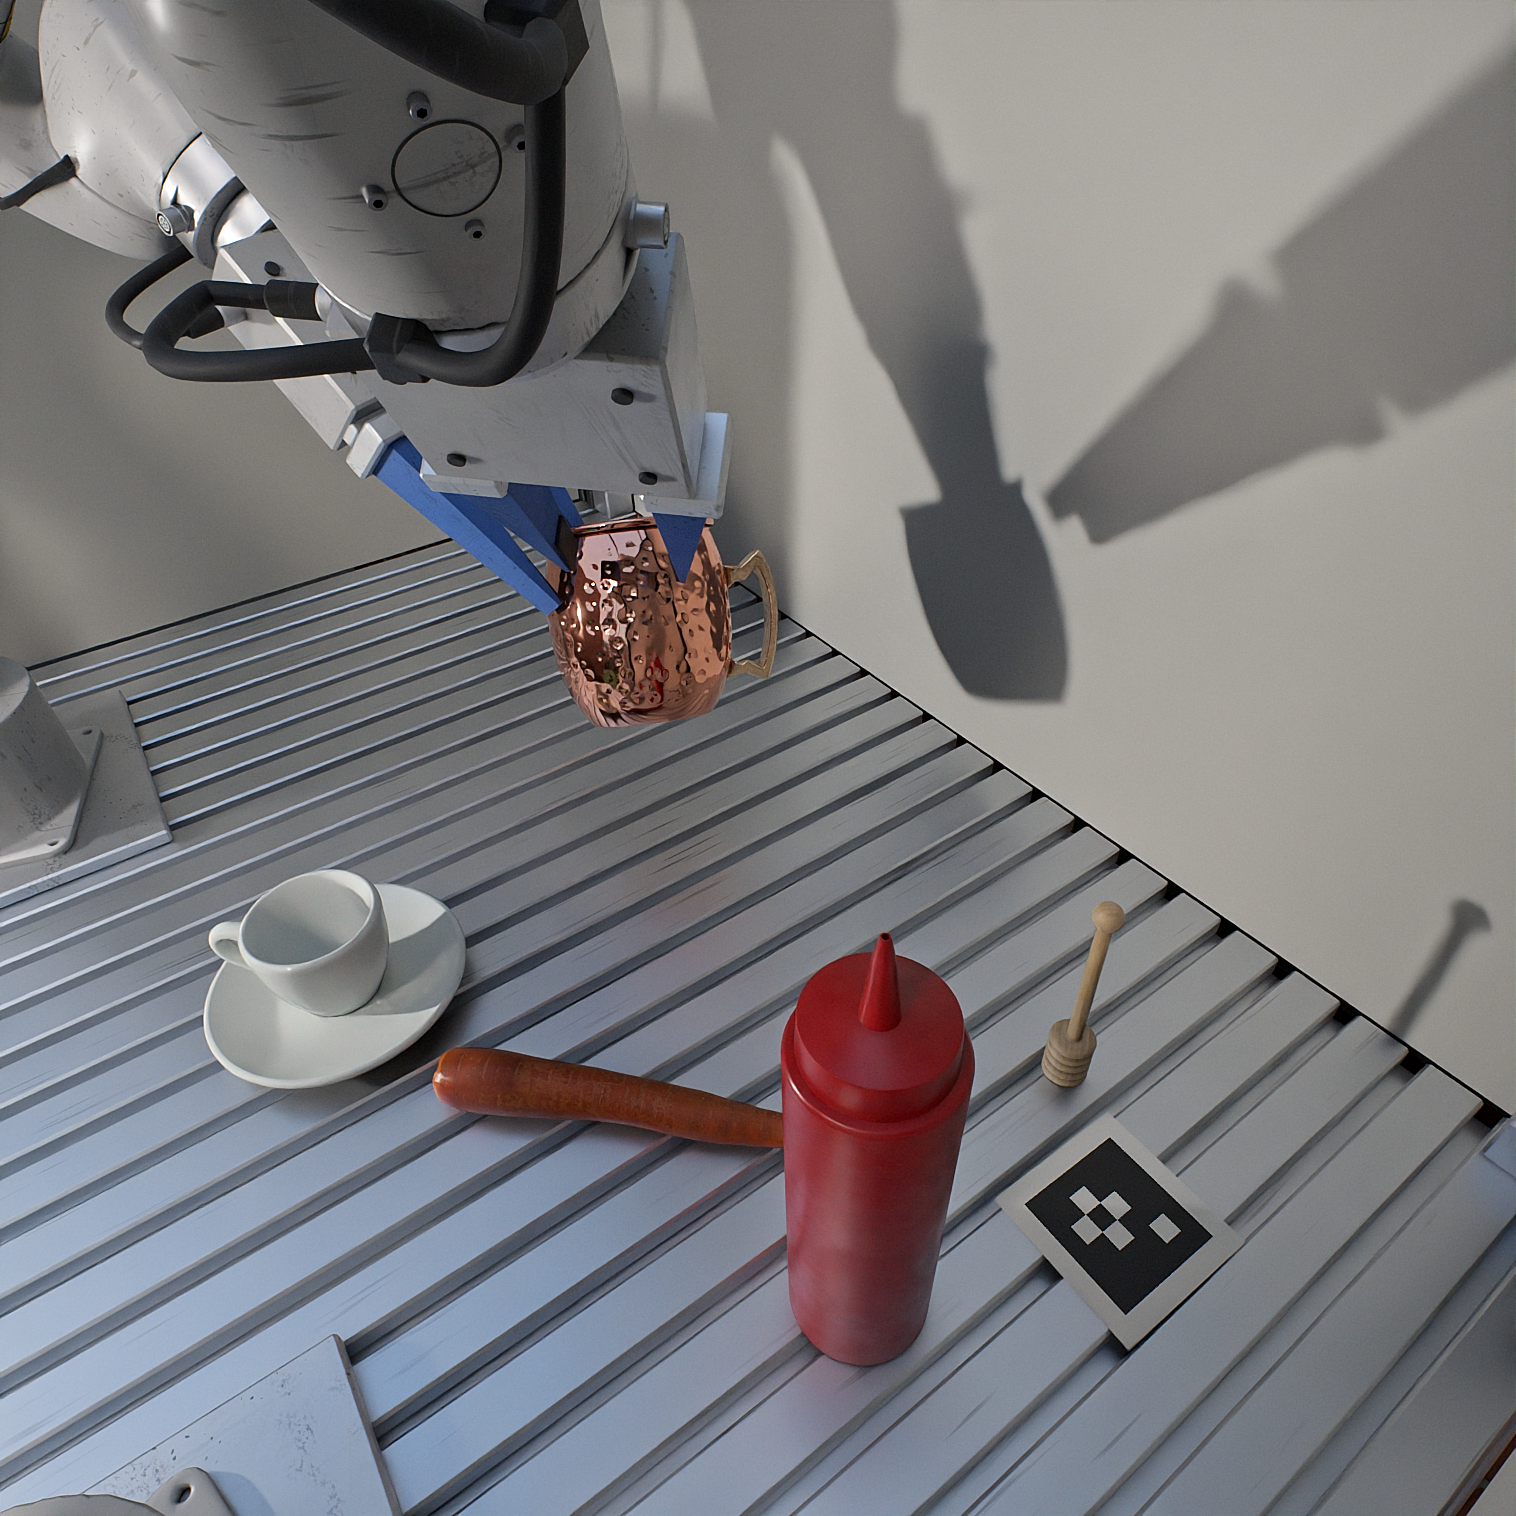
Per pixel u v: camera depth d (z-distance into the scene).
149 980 0.509
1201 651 0.460
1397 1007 0.448
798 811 0.590
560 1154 0.426
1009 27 0.416
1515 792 0.369
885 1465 0.335
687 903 0.536
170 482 0.737
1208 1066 0.447
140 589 0.763
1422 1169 0.416
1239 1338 0.361
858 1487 0.330
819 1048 0.258
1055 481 0.492
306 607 0.802
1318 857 0.452
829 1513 0.325
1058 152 0.420
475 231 0.179
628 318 0.248
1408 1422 0.339
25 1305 0.386
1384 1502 0.322
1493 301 0.315
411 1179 0.420
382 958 0.466
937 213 0.486
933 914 0.537
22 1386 0.364
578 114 0.175
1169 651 0.475
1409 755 0.397
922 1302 0.341
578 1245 0.396
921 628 0.629
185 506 0.751
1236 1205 0.398
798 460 0.668
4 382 0.650
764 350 0.650
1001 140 0.440
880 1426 0.354
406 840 0.592
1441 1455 0.331
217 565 0.787
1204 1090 0.438
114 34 0.384
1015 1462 0.335
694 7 0.574
